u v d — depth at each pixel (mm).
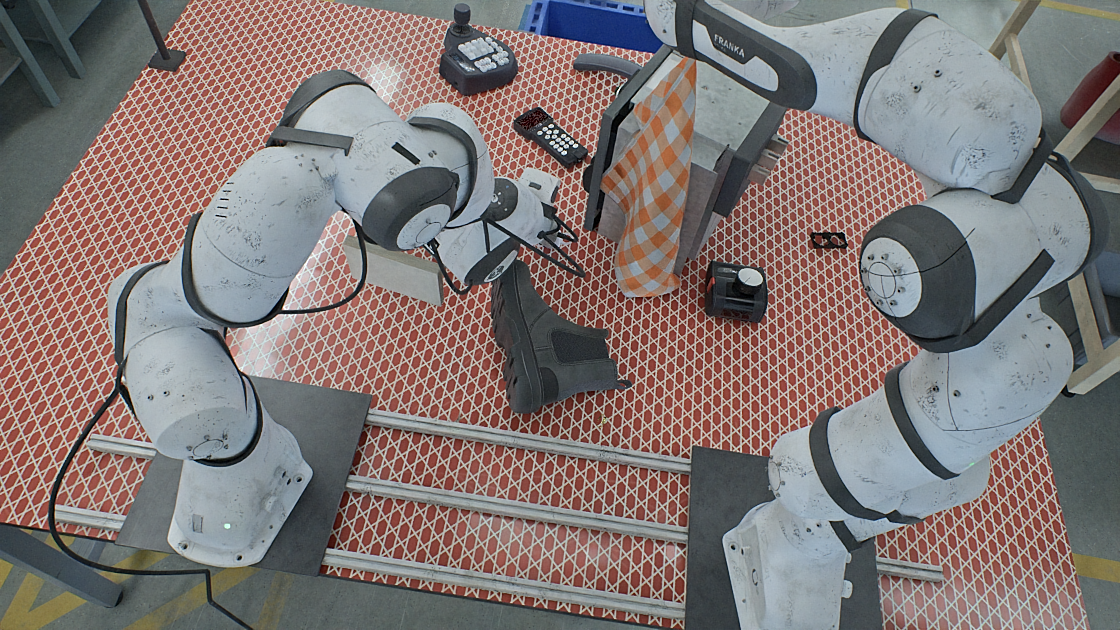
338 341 1294
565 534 1148
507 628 1805
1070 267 616
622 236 1372
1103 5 3582
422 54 1722
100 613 1737
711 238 1501
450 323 1335
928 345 627
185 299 759
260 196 708
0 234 2279
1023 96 571
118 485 1124
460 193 889
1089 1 3589
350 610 1793
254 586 1802
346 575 1085
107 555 1808
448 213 790
